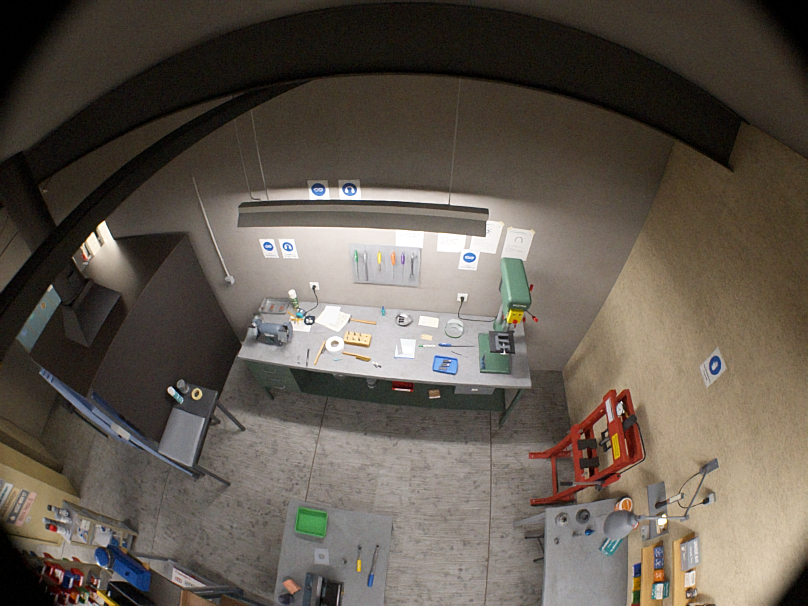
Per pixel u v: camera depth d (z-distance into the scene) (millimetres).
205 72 1014
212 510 2346
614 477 1716
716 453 1042
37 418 2077
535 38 906
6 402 1485
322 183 2183
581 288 2710
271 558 2127
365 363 2688
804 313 571
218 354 3216
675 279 1710
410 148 1958
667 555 1074
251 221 1819
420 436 3160
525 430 3198
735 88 390
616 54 855
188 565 1814
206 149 1924
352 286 2944
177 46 665
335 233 2518
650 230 2014
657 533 1194
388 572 2174
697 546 842
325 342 2787
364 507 2622
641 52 712
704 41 241
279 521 2419
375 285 2913
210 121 838
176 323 2443
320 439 3075
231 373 3513
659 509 1314
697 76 569
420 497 2717
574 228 2267
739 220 1020
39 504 1113
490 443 3114
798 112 199
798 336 602
